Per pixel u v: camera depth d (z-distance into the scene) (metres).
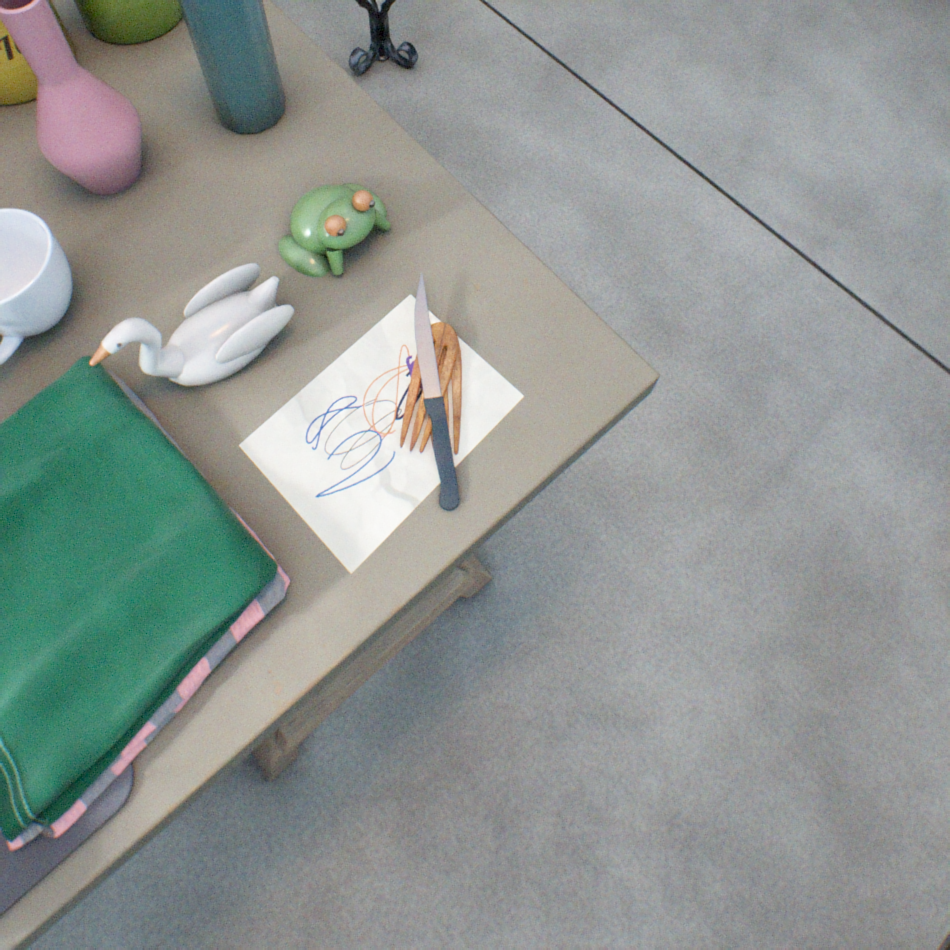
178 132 0.804
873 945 1.019
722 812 1.101
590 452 1.382
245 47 0.715
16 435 0.609
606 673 1.196
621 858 1.073
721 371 1.464
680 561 1.283
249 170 0.777
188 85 0.839
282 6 2.010
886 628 1.228
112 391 0.621
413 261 0.719
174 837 1.087
